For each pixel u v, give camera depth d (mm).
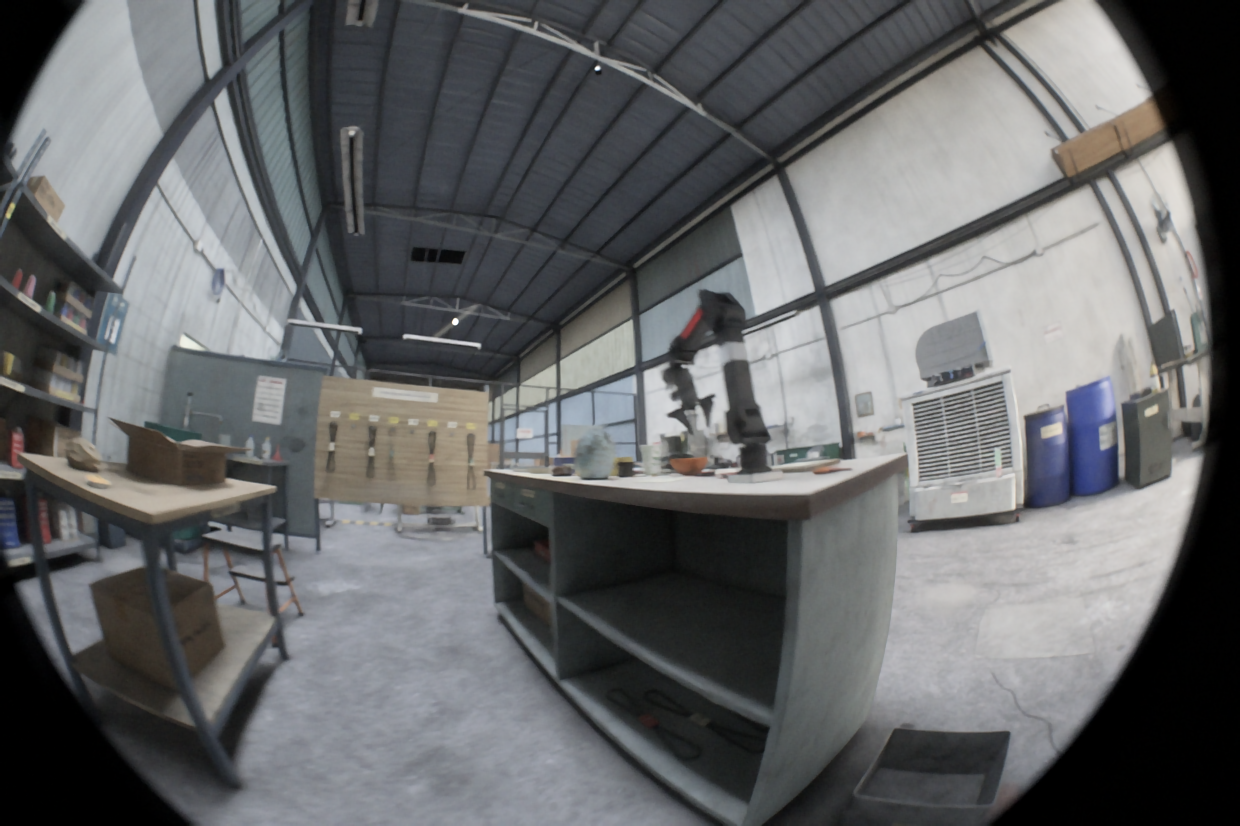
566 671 1003
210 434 2028
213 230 2368
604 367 10767
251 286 3651
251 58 1643
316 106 3952
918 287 3577
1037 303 2009
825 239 4967
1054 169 1443
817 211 5092
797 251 5463
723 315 783
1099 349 1173
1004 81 1677
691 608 919
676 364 1098
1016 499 1333
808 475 623
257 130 2567
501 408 7470
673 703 794
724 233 7040
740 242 6651
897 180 3745
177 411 1863
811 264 5065
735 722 640
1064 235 1532
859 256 4422
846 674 432
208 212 2174
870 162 4120
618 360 10173
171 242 1676
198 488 613
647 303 9237
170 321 1873
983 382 1800
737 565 1073
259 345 4213
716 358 6975
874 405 4069
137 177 970
